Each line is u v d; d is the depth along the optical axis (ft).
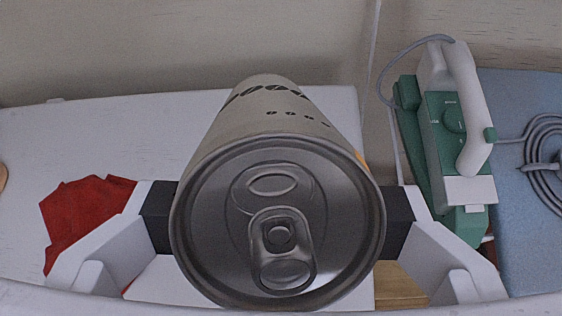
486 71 1.632
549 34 1.667
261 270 0.270
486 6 1.578
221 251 0.282
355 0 1.653
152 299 1.358
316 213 0.275
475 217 1.128
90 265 0.231
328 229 0.280
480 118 1.046
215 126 0.326
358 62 2.082
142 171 1.664
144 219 0.287
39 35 1.852
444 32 1.790
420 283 0.288
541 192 1.273
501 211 1.284
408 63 2.056
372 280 1.327
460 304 0.189
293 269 0.294
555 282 1.105
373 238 0.280
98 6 1.689
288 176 0.263
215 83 2.327
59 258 0.233
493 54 1.897
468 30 1.752
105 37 1.911
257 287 0.297
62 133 1.850
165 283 1.387
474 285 0.218
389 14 1.718
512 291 1.139
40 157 1.786
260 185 0.264
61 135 1.844
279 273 0.295
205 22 1.826
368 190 0.266
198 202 0.265
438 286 0.266
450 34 1.798
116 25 1.827
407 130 1.481
